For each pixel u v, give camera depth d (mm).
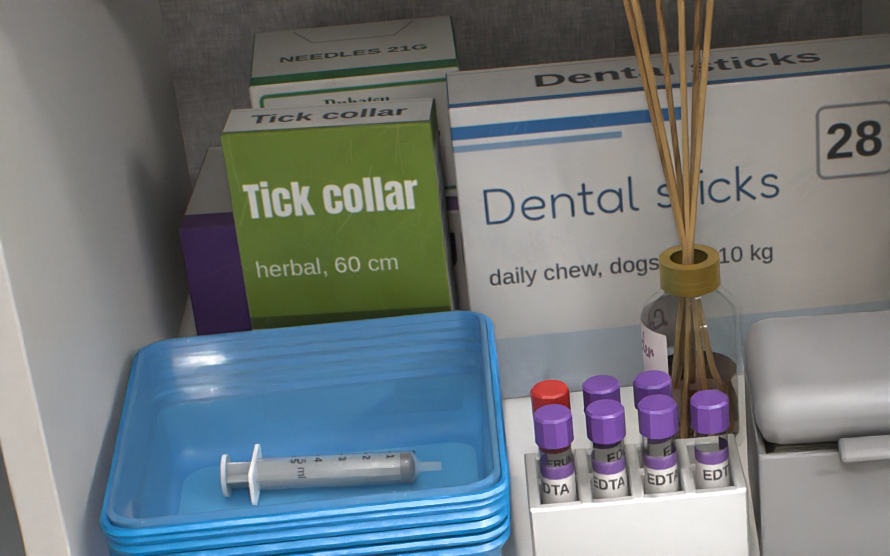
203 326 1032
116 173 940
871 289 982
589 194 943
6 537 907
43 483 780
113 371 898
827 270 975
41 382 773
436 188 927
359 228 935
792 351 848
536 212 944
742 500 842
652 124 876
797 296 979
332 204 929
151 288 998
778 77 929
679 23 835
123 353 922
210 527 800
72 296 834
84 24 899
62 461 795
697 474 847
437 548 821
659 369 911
